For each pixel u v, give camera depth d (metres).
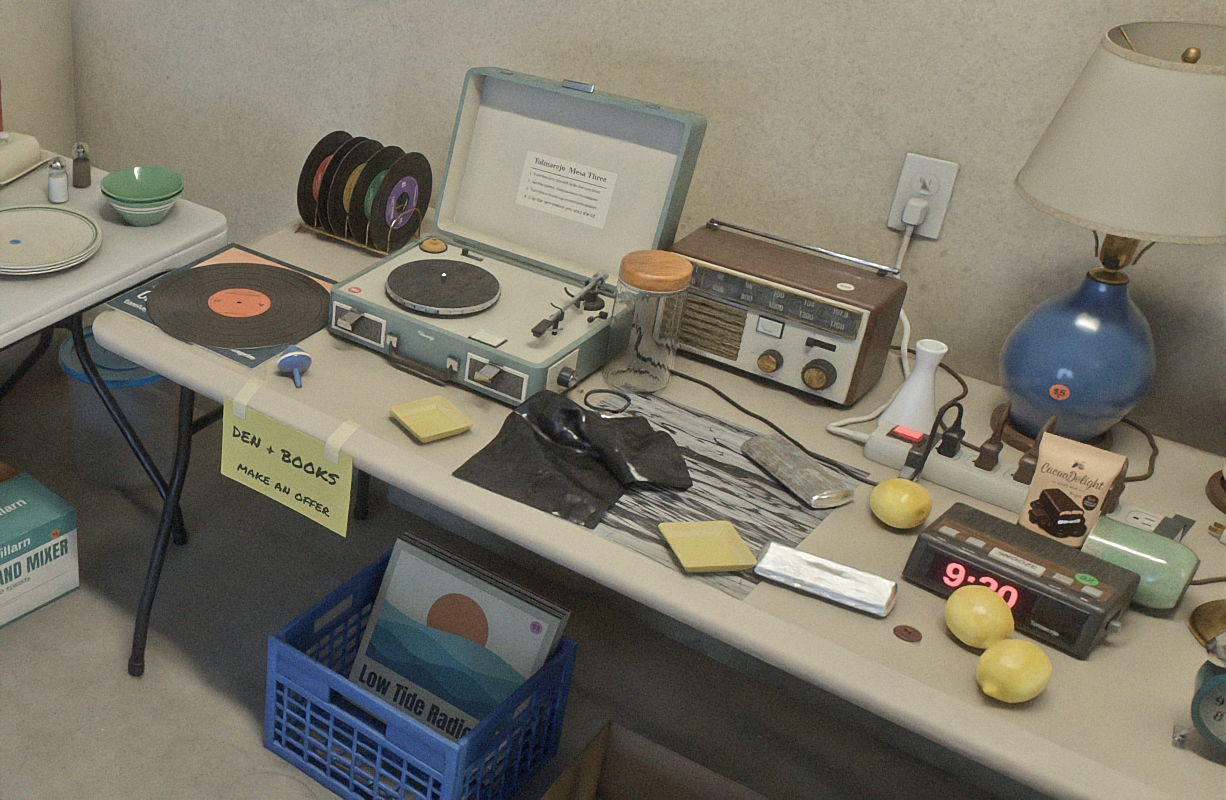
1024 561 1.550
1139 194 1.596
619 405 1.982
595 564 1.709
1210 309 1.828
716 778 2.146
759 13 2.104
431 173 2.424
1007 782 2.274
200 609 2.791
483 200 2.281
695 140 1.995
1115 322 1.732
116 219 2.610
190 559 2.929
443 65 2.546
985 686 1.450
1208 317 1.833
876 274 1.925
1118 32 1.671
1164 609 1.570
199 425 2.422
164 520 2.484
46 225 2.564
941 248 2.041
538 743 2.428
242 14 2.851
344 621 2.481
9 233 2.542
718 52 2.171
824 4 2.033
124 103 3.211
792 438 1.883
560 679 2.302
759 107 2.157
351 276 2.184
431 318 2.065
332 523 2.019
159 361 2.182
